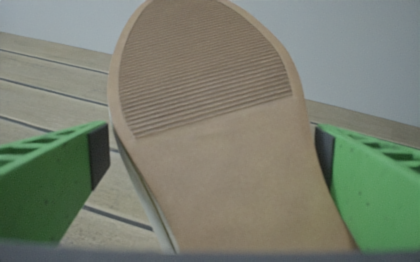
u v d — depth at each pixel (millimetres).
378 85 798
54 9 908
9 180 72
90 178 123
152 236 441
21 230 76
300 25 782
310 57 809
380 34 747
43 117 632
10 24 961
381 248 83
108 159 142
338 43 779
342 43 777
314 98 850
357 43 769
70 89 736
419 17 710
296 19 779
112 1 861
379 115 828
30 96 689
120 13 871
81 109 674
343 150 111
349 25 756
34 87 723
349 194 105
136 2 849
